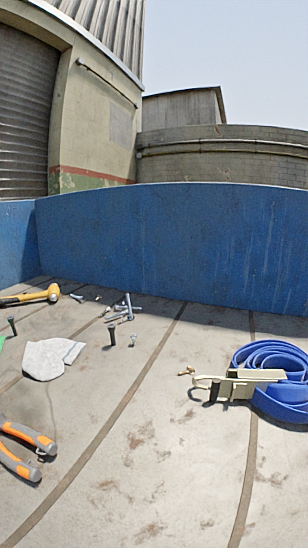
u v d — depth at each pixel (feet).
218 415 0.779
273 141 5.973
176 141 7.398
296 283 1.546
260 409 0.760
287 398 0.718
